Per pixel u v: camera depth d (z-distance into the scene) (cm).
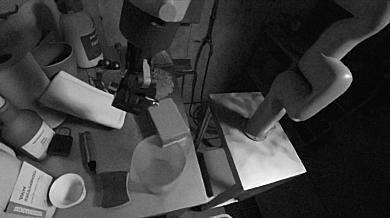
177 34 116.8
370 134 213.4
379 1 24.3
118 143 50.1
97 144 48.6
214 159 122.1
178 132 50.3
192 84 163.2
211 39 118.8
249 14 116.1
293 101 45.4
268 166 63.0
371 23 28.2
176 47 125.4
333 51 37.2
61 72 45.5
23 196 26.1
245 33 129.0
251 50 145.0
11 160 24.8
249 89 192.6
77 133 49.4
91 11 90.0
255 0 108.1
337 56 37.7
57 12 74.3
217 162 121.0
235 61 151.6
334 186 152.0
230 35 127.6
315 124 140.9
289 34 126.0
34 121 36.4
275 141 71.1
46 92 40.0
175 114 54.2
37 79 38.3
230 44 134.7
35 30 57.1
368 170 171.8
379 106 254.4
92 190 40.8
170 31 19.4
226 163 121.8
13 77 32.6
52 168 41.8
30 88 37.1
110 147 48.8
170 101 57.3
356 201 144.9
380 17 26.0
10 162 24.4
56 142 42.4
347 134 203.0
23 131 33.8
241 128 72.2
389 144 209.1
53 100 40.1
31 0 53.3
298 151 126.1
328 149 180.7
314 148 124.0
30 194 28.0
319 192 145.7
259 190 91.8
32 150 37.7
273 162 64.5
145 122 56.4
